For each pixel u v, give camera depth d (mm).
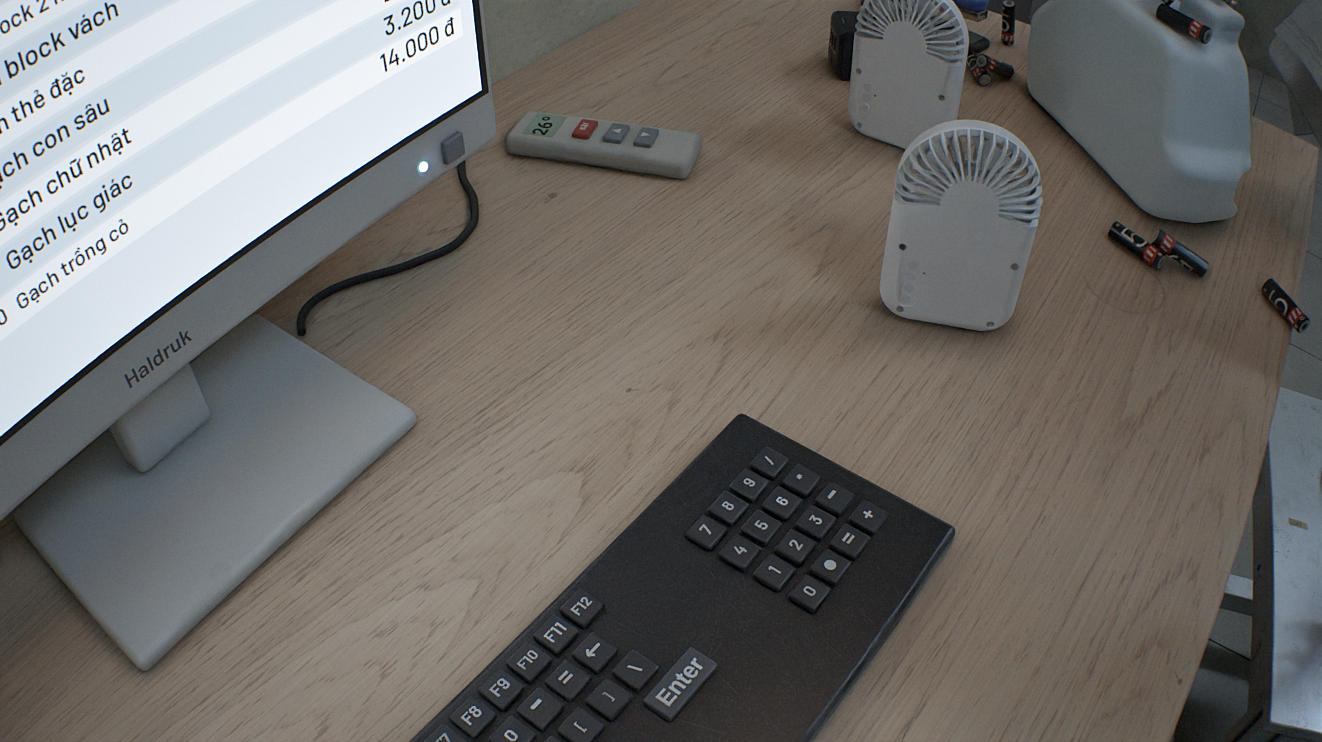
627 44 920
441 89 565
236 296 498
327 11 467
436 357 615
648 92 849
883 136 776
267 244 503
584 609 463
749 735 417
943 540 489
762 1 995
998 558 495
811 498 512
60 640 460
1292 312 615
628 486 539
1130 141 706
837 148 780
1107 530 504
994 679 444
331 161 516
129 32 375
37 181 365
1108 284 655
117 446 547
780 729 418
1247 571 1322
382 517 525
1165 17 640
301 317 636
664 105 832
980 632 464
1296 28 613
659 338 622
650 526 502
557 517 525
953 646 459
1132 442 549
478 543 513
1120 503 516
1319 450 887
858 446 555
